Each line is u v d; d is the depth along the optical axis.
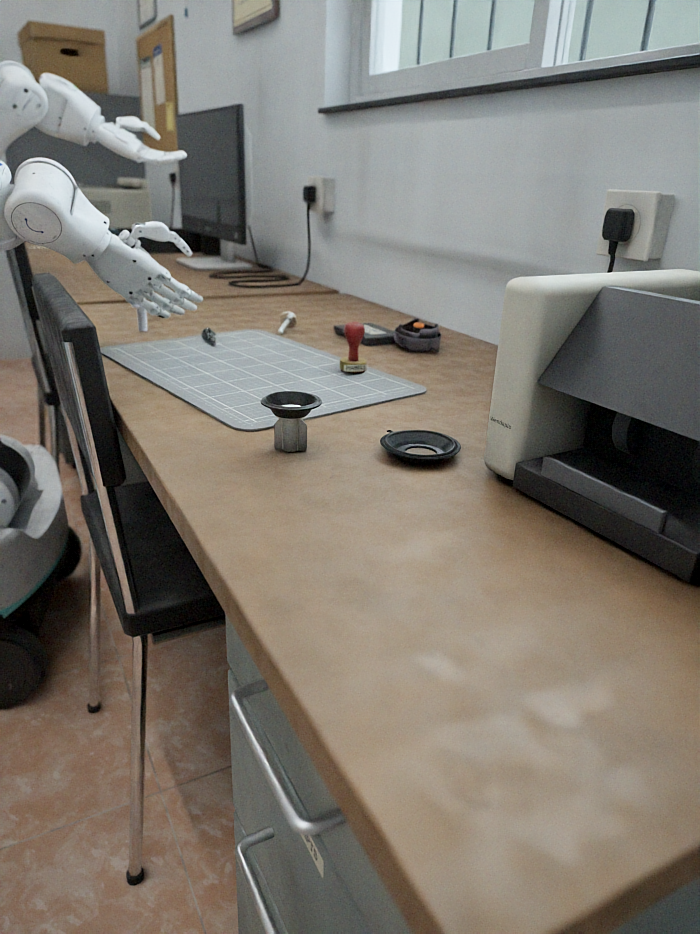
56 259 2.045
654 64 0.839
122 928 0.984
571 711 0.373
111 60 3.508
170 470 0.650
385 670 0.398
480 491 0.632
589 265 1.001
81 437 0.839
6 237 0.899
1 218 0.879
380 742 0.347
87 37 3.055
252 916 0.722
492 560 0.518
